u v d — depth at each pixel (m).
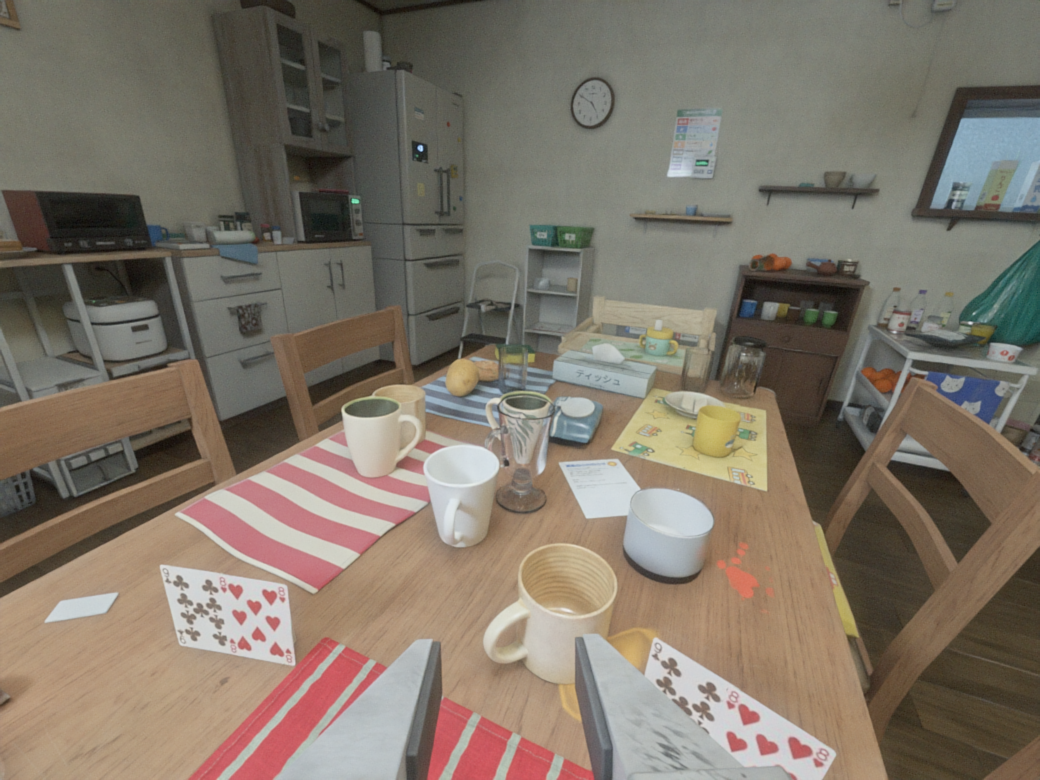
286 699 0.364
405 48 3.179
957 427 0.718
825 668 0.411
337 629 0.428
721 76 2.527
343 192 2.702
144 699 0.358
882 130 2.335
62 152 1.794
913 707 1.081
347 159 2.734
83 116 1.831
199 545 0.524
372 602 0.460
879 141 2.355
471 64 3.040
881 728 0.690
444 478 0.565
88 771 0.310
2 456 0.579
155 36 1.999
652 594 0.486
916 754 0.981
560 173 3.056
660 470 0.729
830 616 0.467
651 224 2.939
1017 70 2.071
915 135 2.291
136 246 1.794
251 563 0.498
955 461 0.708
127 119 1.968
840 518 0.972
